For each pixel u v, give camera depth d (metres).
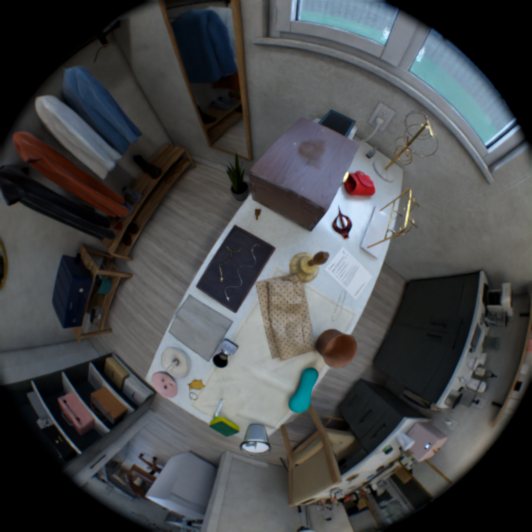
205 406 0.376
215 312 0.417
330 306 0.422
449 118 0.156
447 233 0.548
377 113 0.349
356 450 0.734
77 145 0.280
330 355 0.372
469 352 0.348
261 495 0.478
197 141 1.115
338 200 0.466
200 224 1.375
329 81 0.328
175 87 0.543
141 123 0.806
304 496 0.248
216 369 0.397
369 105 0.340
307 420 1.118
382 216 0.446
